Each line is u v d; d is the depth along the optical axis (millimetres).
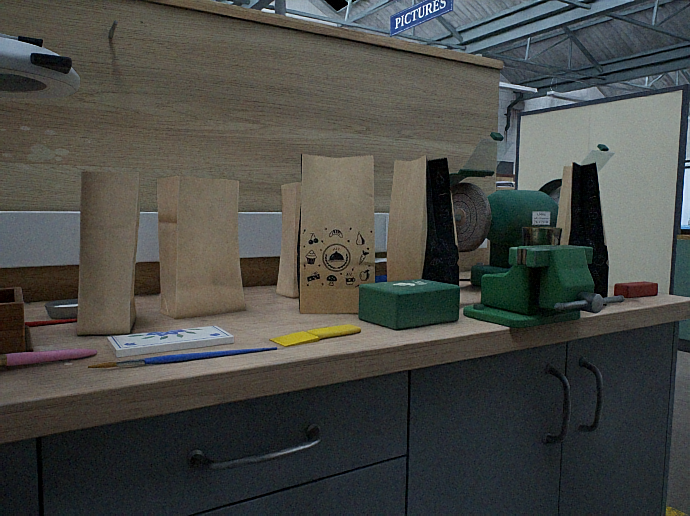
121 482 618
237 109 1218
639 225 4602
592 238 1074
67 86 657
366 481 797
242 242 1206
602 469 1104
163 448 639
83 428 555
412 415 832
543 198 1263
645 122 4526
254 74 1231
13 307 644
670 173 4370
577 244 1073
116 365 624
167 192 903
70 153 1055
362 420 784
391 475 821
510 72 14636
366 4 11036
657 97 4434
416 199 1013
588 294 833
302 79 1293
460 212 1188
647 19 11046
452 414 875
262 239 1230
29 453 567
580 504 1076
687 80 15029
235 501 692
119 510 619
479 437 912
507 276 925
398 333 820
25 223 989
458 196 1194
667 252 4413
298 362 677
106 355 683
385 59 1409
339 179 978
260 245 1229
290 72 1276
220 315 935
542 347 976
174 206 882
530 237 1048
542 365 980
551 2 8788
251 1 8353
